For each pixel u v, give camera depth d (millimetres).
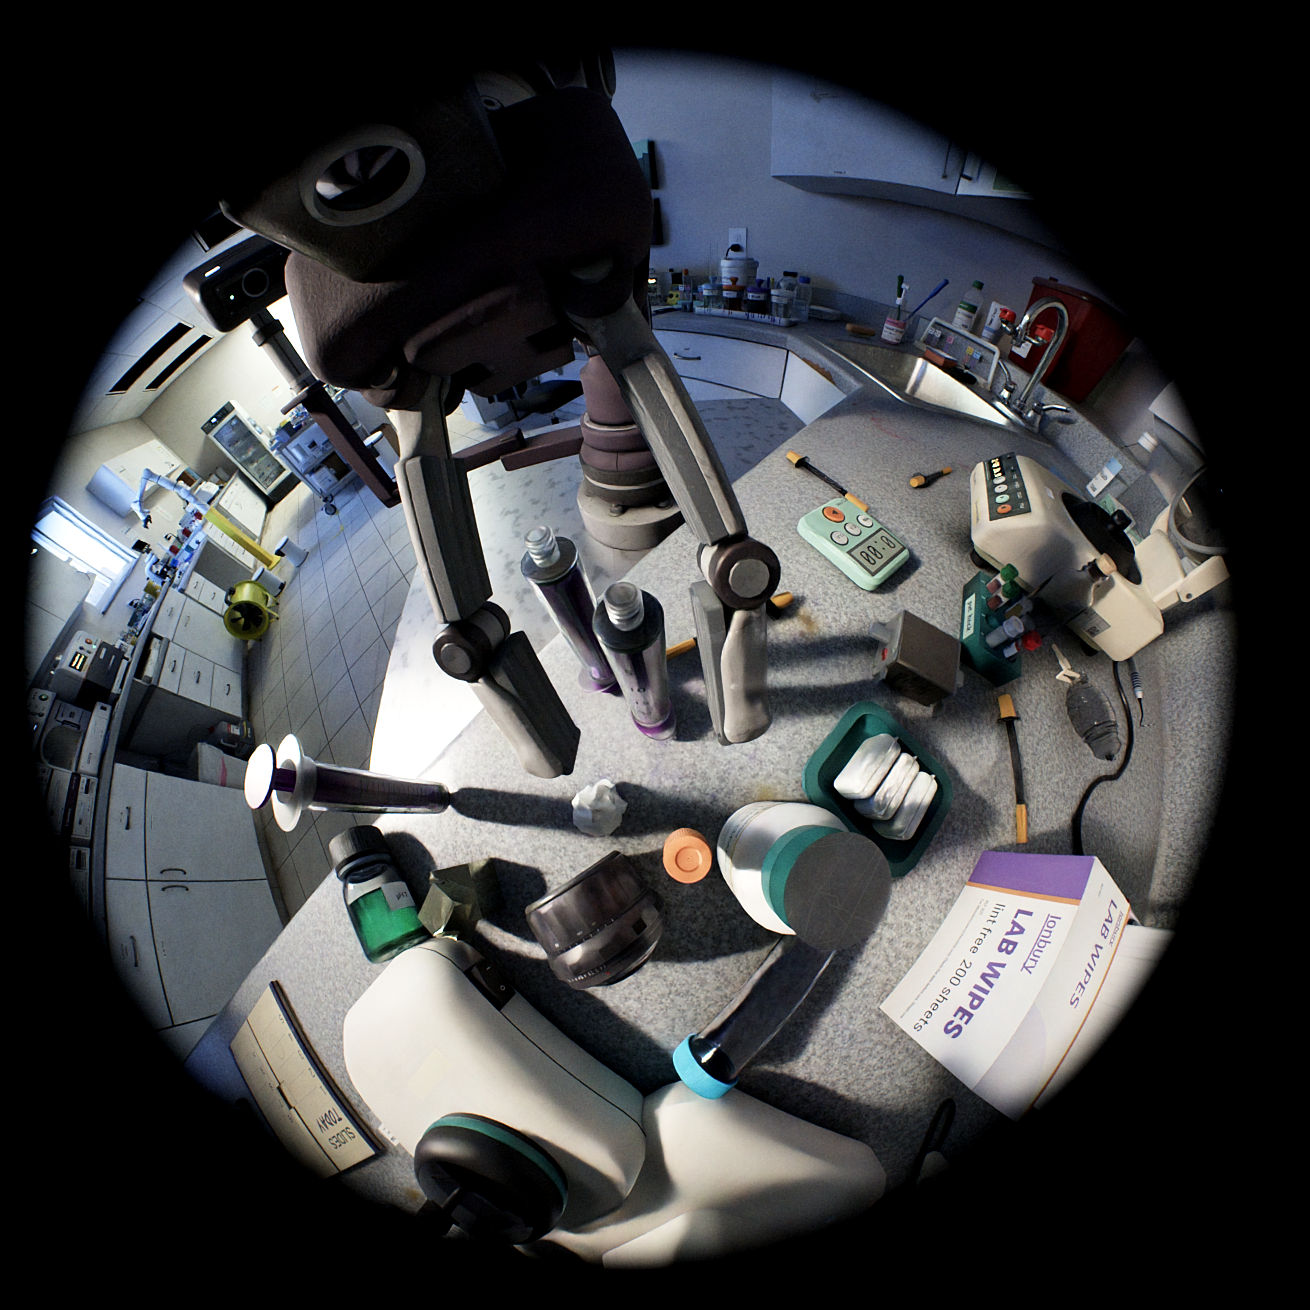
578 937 96
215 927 449
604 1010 119
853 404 351
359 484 2565
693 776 173
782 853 87
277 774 76
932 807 130
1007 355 380
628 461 305
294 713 1349
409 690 354
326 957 131
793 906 70
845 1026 93
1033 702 147
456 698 340
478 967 112
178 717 881
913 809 119
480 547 58
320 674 1440
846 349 563
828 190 338
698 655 205
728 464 464
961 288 360
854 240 454
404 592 1594
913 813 119
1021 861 87
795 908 69
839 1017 97
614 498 348
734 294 611
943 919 108
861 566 200
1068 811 106
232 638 1518
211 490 1897
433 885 131
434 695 345
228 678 1312
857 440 302
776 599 203
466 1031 82
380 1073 63
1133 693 113
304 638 1613
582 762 185
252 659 1665
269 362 2194
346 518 2246
